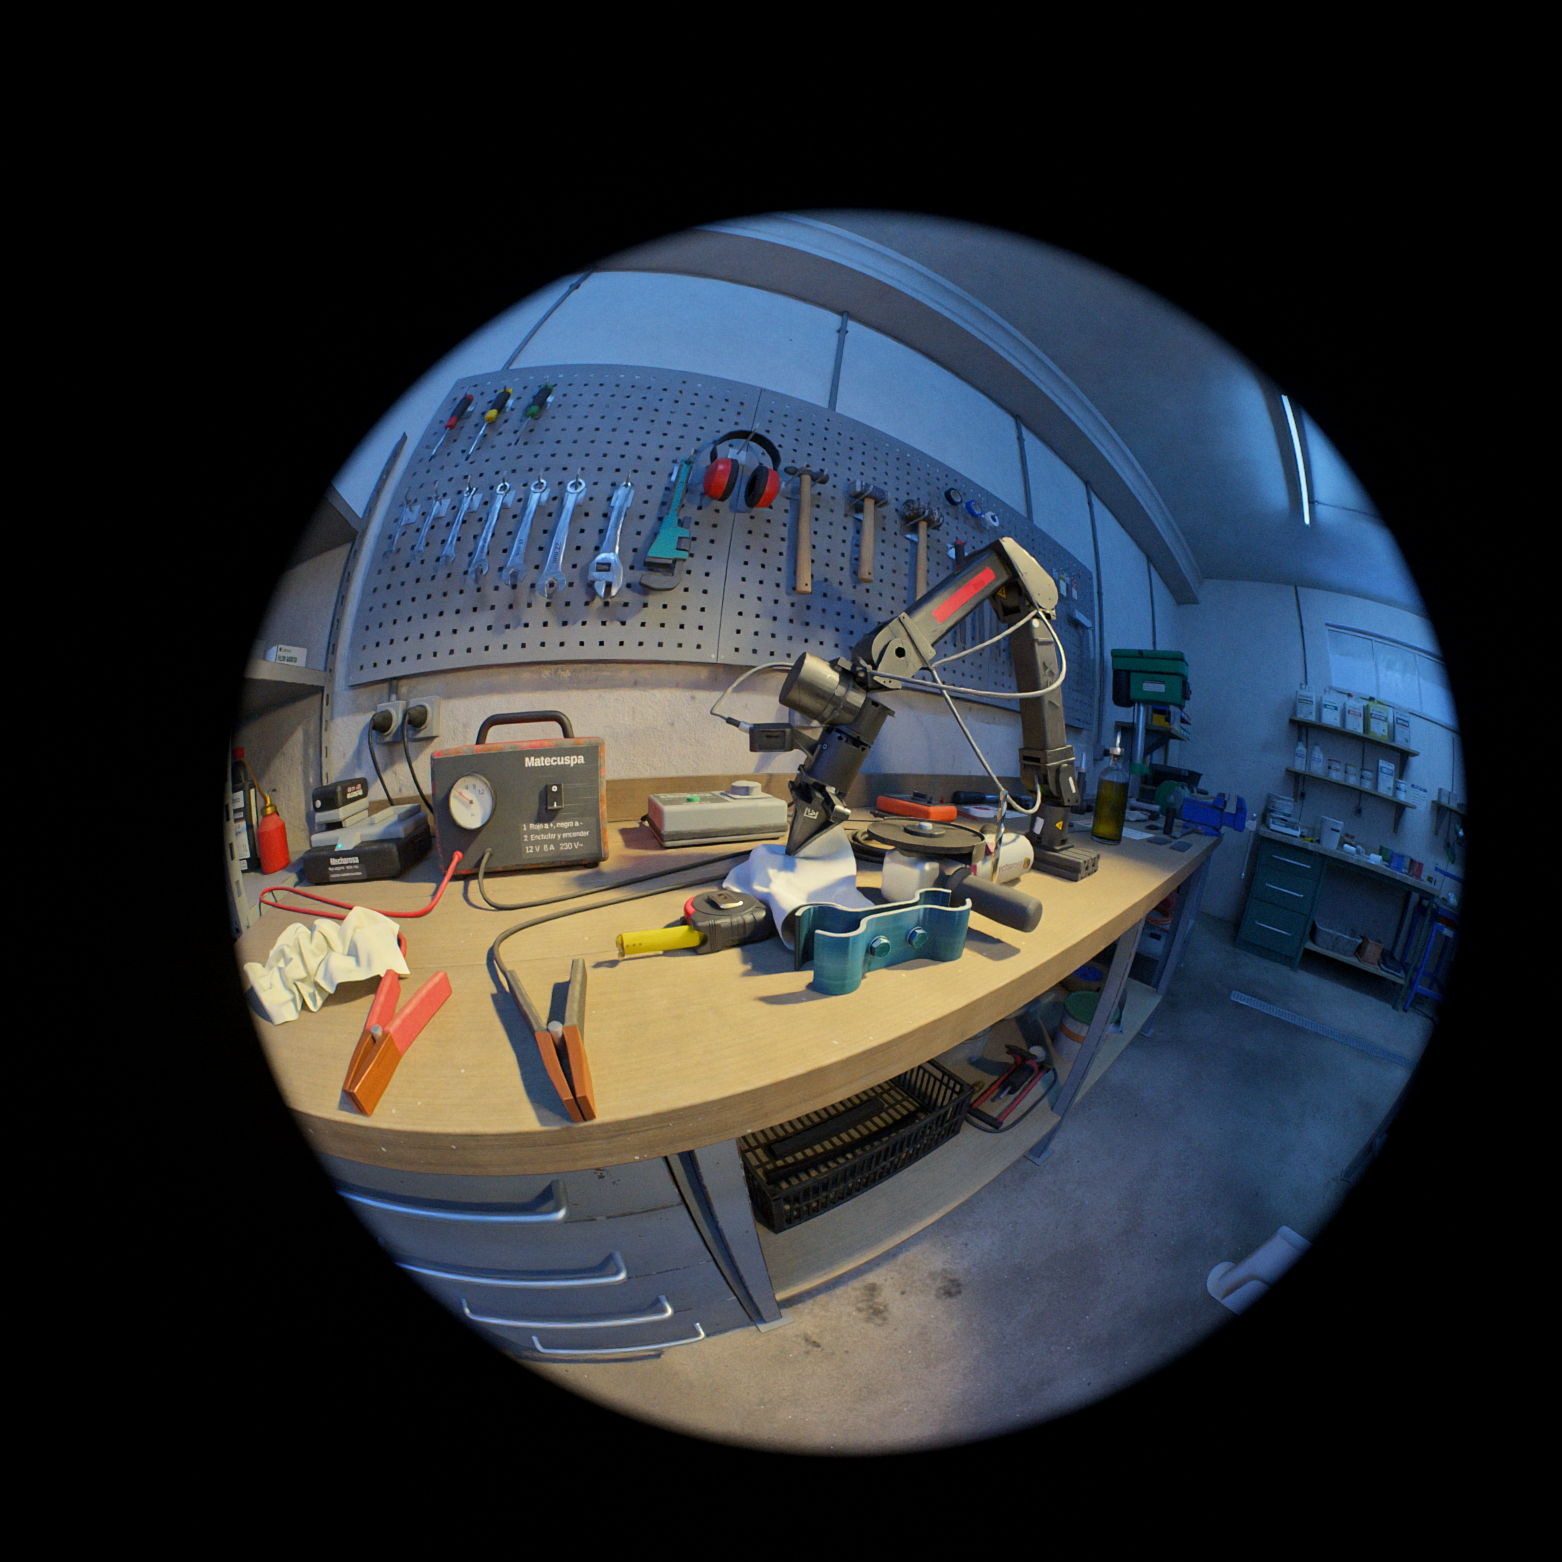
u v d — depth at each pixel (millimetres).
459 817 346
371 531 251
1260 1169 505
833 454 757
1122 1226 569
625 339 381
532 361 279
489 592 476
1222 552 1735
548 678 627
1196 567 2088
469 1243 120
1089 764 1773
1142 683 1534
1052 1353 258
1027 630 506
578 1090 139
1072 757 564
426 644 426
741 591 752
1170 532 1754
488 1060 151
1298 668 1716
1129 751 1937
